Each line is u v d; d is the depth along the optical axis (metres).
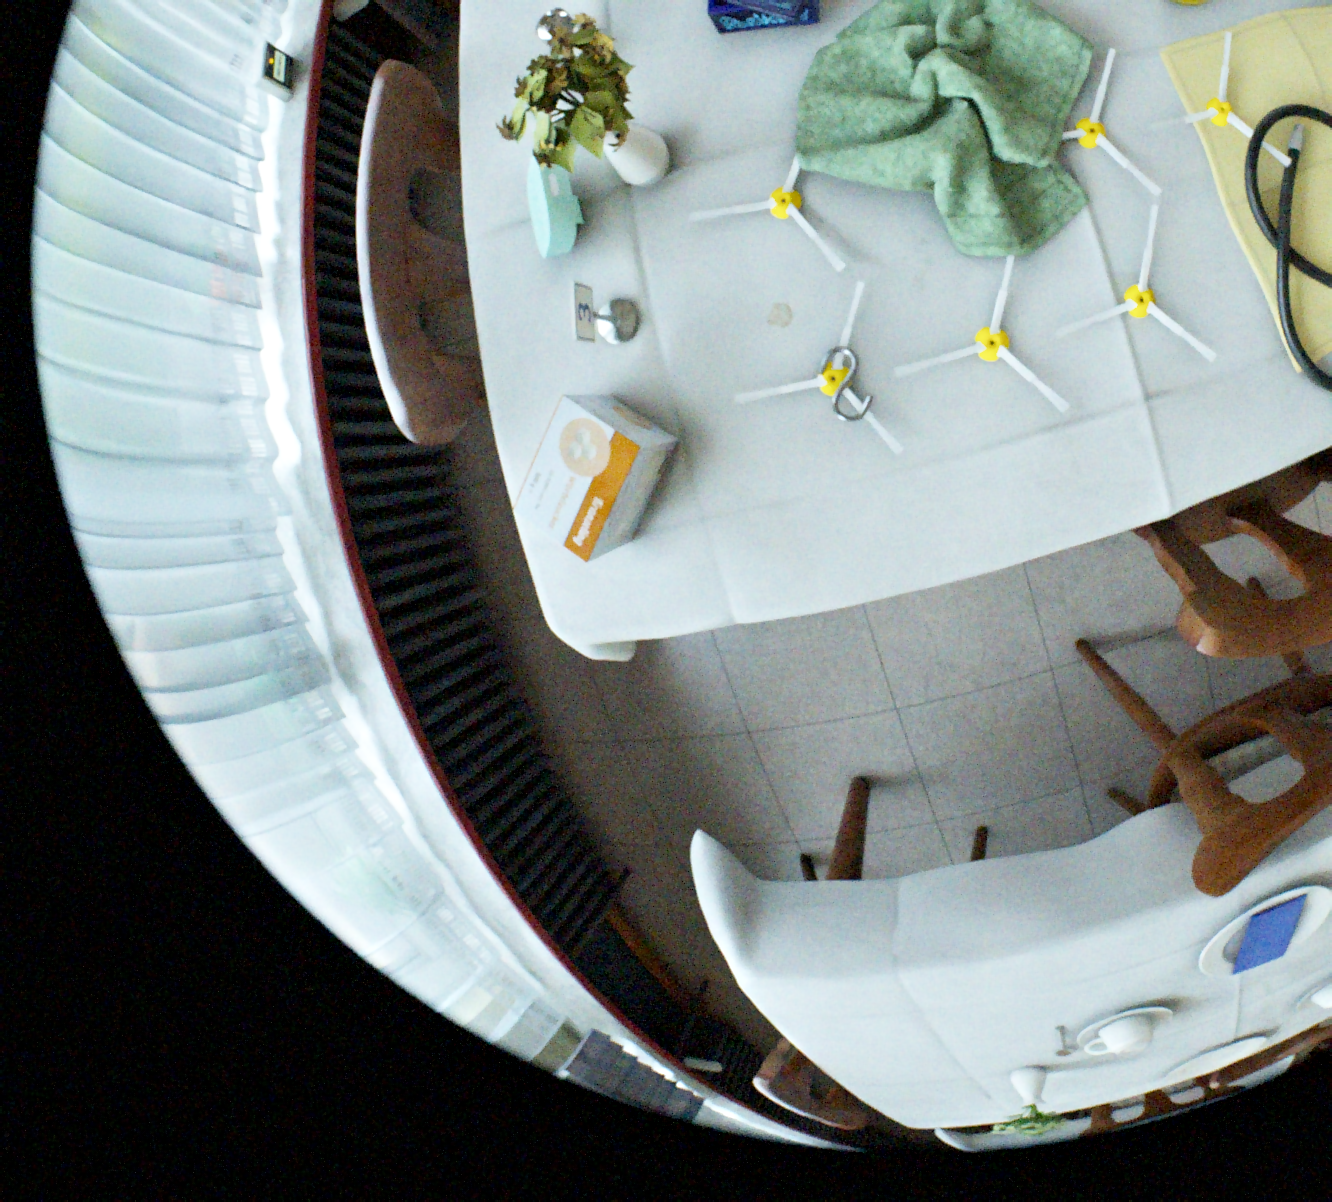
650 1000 0.908
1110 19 0.698
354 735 0.680
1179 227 0.660
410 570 0.951
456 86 1.509
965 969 0.512
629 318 0.643
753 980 0.505
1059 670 1.275
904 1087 0.430
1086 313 0.647
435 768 0.693
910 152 0.616
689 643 1.288
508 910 0.624
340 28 1.098
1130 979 0.495
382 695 0.702
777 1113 0.539
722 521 0.618
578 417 0.536
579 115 0.485
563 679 1.266
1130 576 1.307
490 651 1.095
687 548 0.613
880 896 0.688
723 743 1.246
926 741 1.249
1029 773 1.230
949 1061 0.456
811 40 0.696
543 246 0.620
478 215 0.670
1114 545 1.320
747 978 0.508
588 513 0.522
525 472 0.624
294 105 0.870
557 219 0.587
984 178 0.626
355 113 1.132
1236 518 0.868
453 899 0.614
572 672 1.270
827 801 1.221
